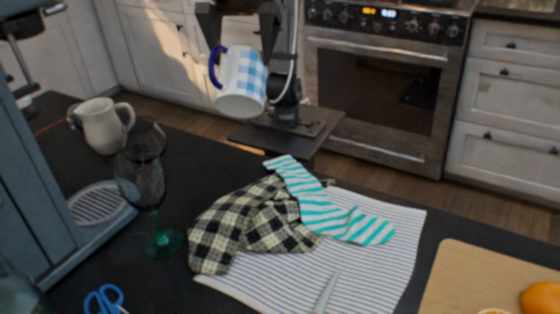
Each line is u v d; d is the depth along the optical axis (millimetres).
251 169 898
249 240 708
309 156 974
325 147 2420
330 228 738
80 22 2770
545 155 1829
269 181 815
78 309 640
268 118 1101
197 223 724
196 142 993
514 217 1986
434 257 684
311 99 2269
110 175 907
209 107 2777
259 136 1053
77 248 702
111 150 962
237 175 884
